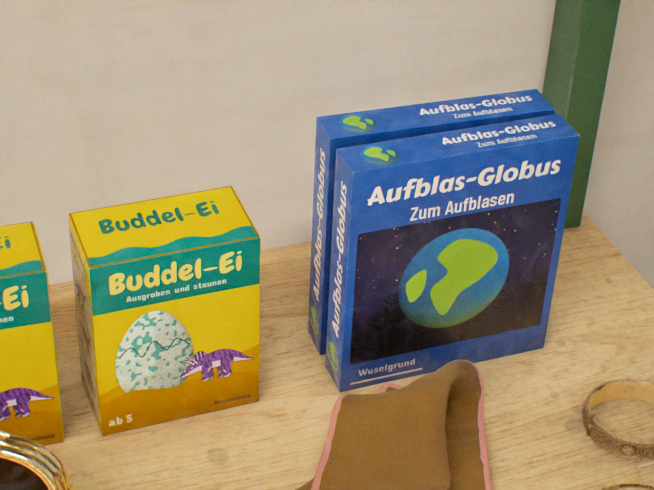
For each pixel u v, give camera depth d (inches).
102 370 31.77
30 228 31.21
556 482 32.31
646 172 43.42
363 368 34.43
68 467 32.08
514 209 33.17
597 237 40.83
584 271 39.37
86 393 34.23
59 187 36.54
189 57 35.60
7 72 34.13
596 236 40.87
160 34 34.94
